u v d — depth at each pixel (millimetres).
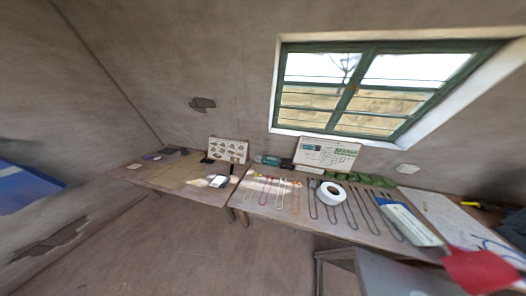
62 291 795
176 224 1192
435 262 513
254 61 638
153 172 1022
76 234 998
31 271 829
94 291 801
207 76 760
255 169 1009
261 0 484
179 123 1148
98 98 927
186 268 918
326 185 775
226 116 946
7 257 738
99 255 961
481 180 786
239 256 995
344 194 717
